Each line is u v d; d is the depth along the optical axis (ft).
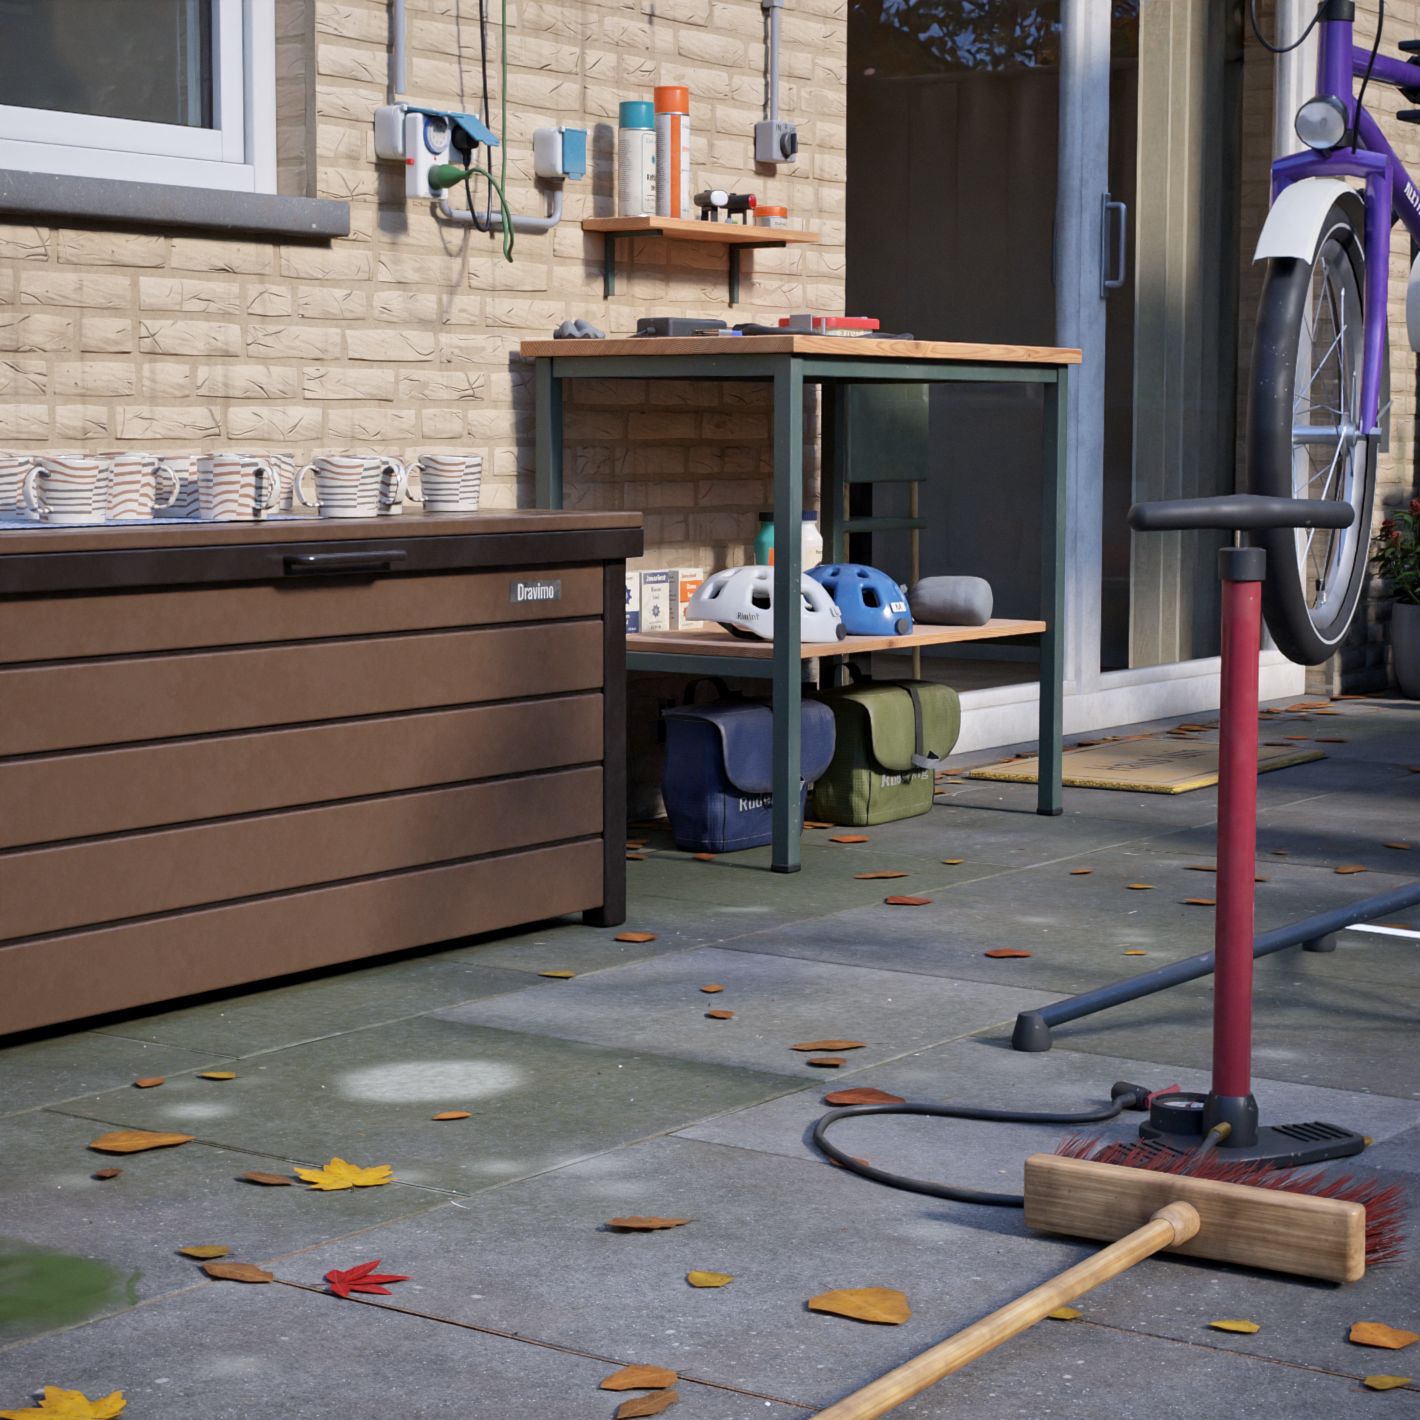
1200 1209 8.125
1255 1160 9.195
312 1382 7.166
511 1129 9.745
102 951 11.107
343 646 12.096
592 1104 10.110
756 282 18.019
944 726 17.626
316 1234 8.483
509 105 16.019
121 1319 7.669
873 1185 9.040
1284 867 15.656
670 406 17.386
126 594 11.098
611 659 13.562
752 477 18.123
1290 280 9.846
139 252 13.862
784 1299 7.851
